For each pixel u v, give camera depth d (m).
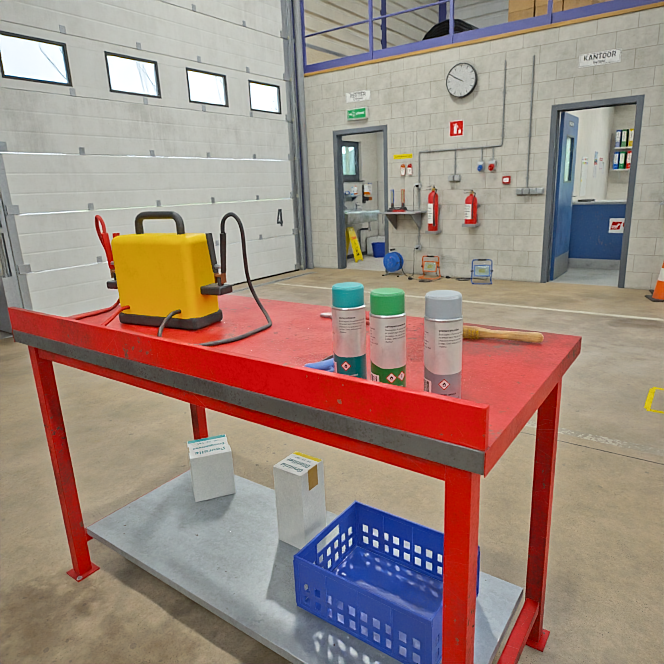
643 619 1.555
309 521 1.639
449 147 6.971
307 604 1.395
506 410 0.895
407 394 0.817
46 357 1.583
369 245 10.091
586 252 7.589
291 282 7.449
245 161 7.244
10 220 4.903
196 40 6.351
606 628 1.529
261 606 1.435
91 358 1.365
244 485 2.029
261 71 7.287
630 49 5.587
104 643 1.547
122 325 1.594
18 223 4.964
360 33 9.249
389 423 0.851
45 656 1.511
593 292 6.008
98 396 3.471
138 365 1.243
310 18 8.078
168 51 6.055
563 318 4.942
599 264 7.525
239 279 7.421
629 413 2.908
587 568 1.767
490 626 1.340
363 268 8.457
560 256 6.953
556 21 5.967
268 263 7.877
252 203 7.451
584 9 5.786
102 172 5.581
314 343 1.328
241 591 1.492
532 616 1.400
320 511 1.684
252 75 7.159
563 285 6.470
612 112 9.855
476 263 7.137
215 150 6.792
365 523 1.604
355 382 0.872
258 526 1.778
